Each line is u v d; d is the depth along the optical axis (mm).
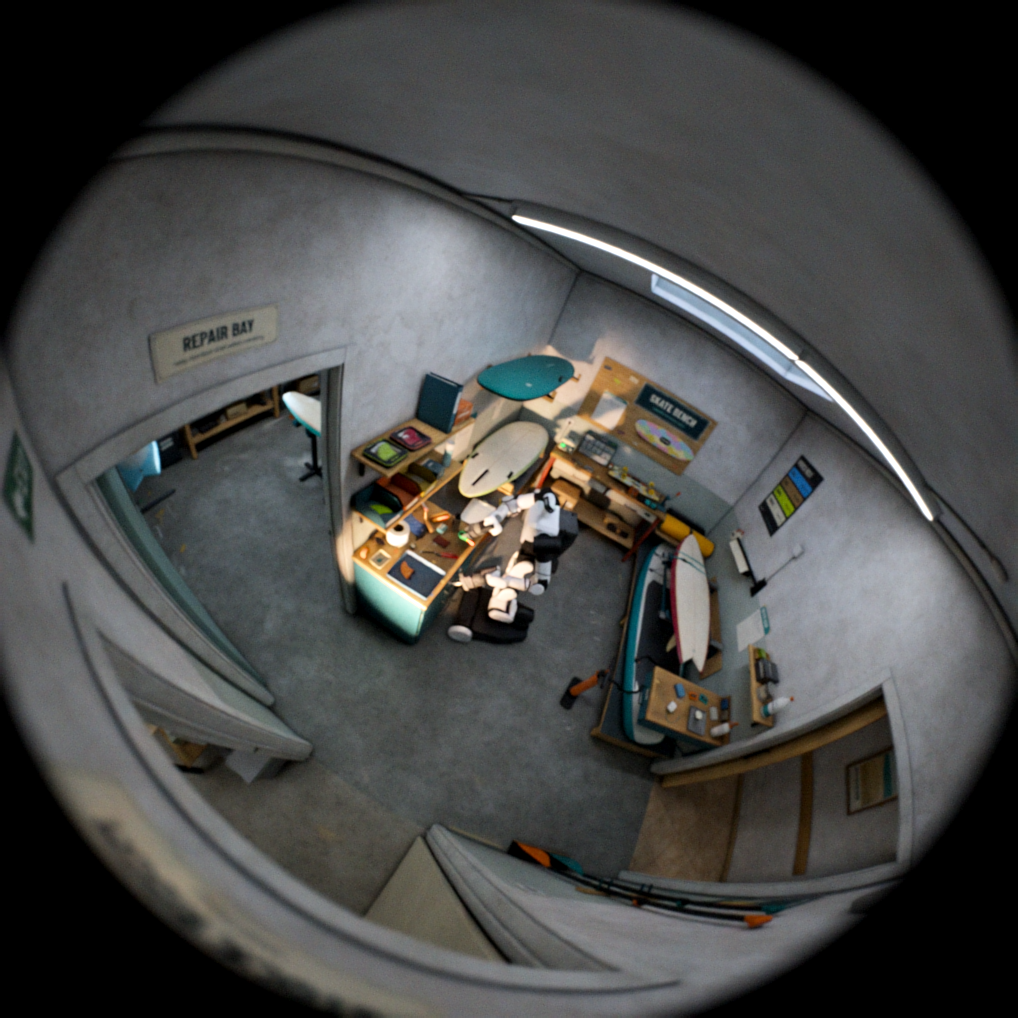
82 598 192
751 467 3109
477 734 2029
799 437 2521
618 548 4171
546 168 462
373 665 2154
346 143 387
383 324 1119
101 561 390
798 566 1905
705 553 3443
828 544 1655
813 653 1350
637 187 402
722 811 1776
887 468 1221
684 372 2938
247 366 681
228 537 2333
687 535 3458
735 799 1878
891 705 603
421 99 208
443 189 806
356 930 102
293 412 2675
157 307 325
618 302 2820
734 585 2681
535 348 3094
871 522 1278
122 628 324
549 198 706
